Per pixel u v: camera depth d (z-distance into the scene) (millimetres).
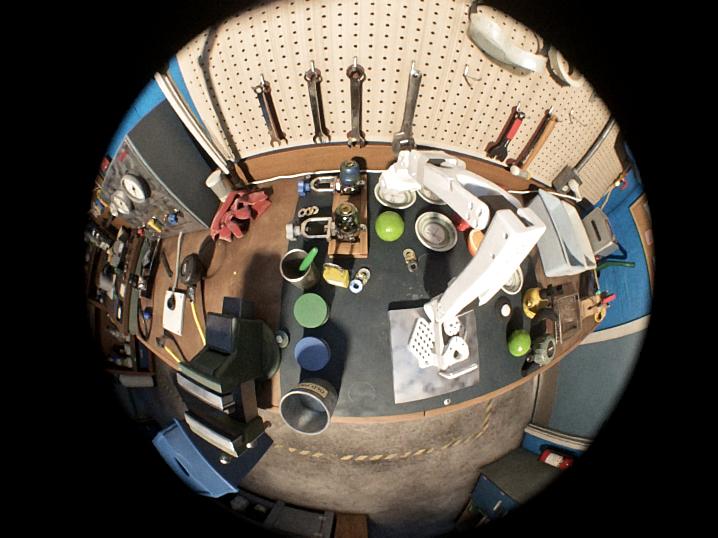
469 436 821
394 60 163
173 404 648
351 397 263
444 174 145
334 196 382
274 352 274
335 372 279
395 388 259
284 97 220
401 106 263
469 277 135
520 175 331
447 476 644
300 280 266
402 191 282
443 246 357
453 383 259
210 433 89
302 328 304
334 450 804
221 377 143
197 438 274
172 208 250
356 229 317
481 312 321
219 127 230
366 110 275
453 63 146
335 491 590
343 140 349
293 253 284
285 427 850
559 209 357
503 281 145
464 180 148
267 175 424
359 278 337
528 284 345
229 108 209
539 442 448
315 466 717
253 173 405
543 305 279
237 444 100
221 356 178
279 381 267
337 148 372
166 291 292
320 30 91
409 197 399
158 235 334
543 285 348
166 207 237
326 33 100
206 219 358
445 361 216
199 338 275
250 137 291
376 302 326
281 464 679
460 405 255
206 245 360
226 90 150
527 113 186
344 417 249
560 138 191
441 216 373
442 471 682
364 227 332
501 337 301
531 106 162
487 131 280
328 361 281
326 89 221
